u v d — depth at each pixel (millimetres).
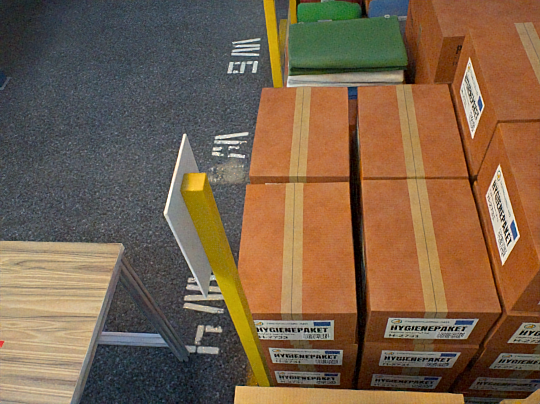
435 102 1440
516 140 1054
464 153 1346
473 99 1269
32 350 1150
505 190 1039
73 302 1220
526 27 1297
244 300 862
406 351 1226
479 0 1748
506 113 1107
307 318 1087
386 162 1312
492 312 1031
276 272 1135
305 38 2083
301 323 1108
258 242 1190
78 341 1154
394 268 1113
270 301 1089
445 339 1163
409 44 2214
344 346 1227
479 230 1155
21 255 1324
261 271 1139
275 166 1339
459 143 1331
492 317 1049
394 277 1099
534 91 1145
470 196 1219
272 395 963
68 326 1180
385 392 948
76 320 1188
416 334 1143
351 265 1127
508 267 1023
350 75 1984
